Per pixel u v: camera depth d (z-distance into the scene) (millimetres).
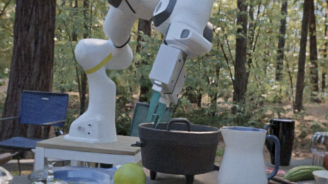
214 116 11811
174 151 960
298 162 1460
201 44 881
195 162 971
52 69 5576
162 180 1063
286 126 1325
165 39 932
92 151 1445
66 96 4261
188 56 954
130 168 849
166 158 967
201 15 938
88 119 1587
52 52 5564
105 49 1583
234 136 866
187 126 1067
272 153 1339
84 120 1592
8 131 5201
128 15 1471
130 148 1477
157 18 1010
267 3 9704
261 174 863
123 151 1425
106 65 1606
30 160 4727
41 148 1479
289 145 1330
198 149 969
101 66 1571
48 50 5448
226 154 888
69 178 1011
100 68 1571
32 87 5300
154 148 981
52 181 752
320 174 1037
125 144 1567
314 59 29986
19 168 4326
